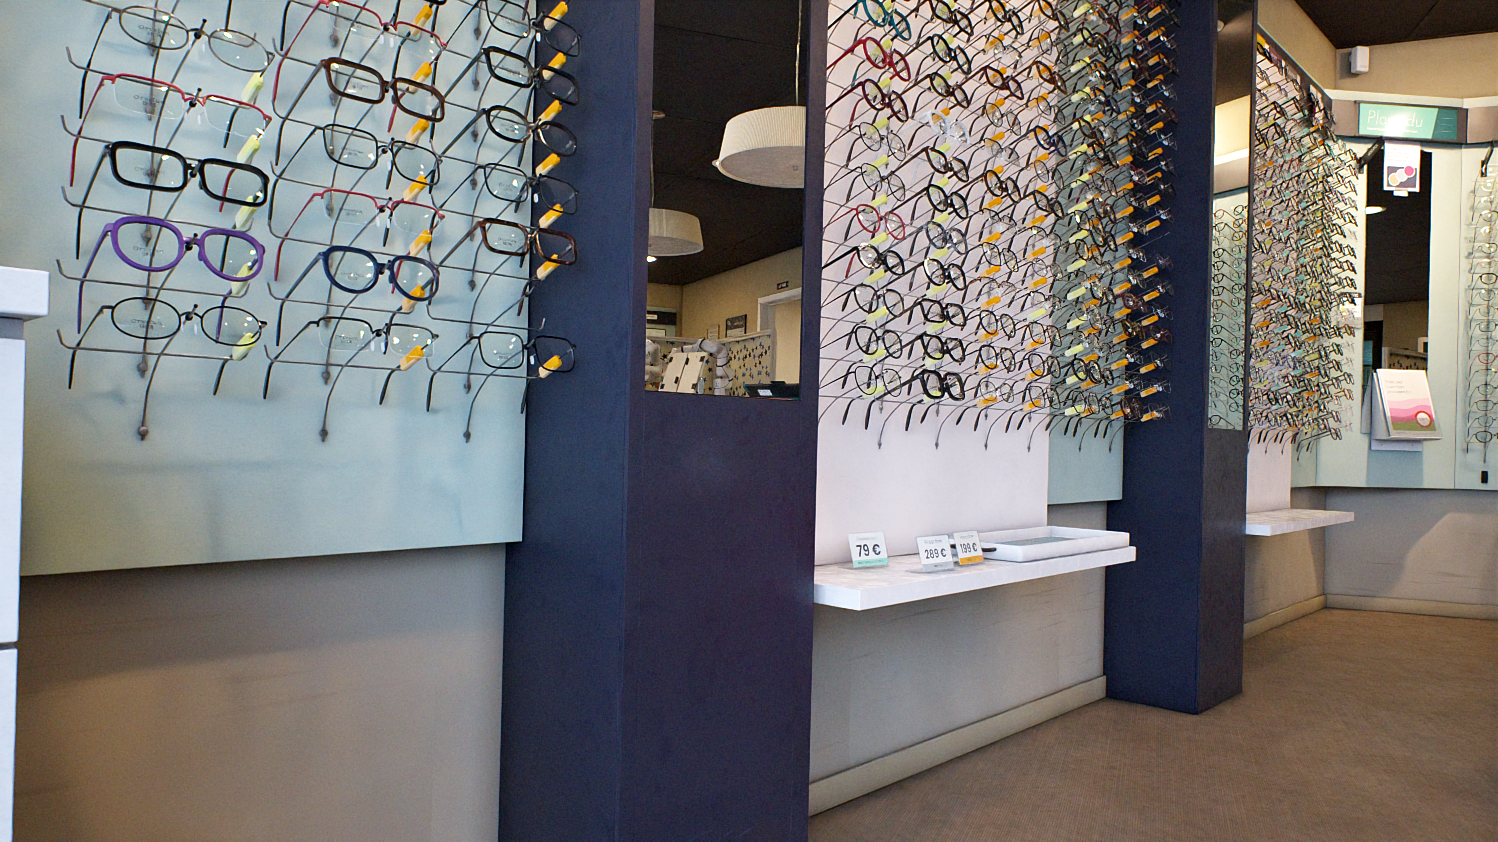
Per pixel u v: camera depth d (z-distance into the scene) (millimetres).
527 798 1314
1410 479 4206
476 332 1275
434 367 1233
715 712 1300
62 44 948
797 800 1423
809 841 1721
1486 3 3976
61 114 948
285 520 1105
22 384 556
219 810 1102
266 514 1090
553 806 1274
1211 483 2639
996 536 2094
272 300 1091
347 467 1155
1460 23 4166
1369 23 4189
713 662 1296
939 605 2158
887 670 2021
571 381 1266
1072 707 2609
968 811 1879
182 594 1071
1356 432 4178
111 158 863
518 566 1339
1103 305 2439
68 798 999
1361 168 4178
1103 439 2645
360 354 1164
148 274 996
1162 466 2666
